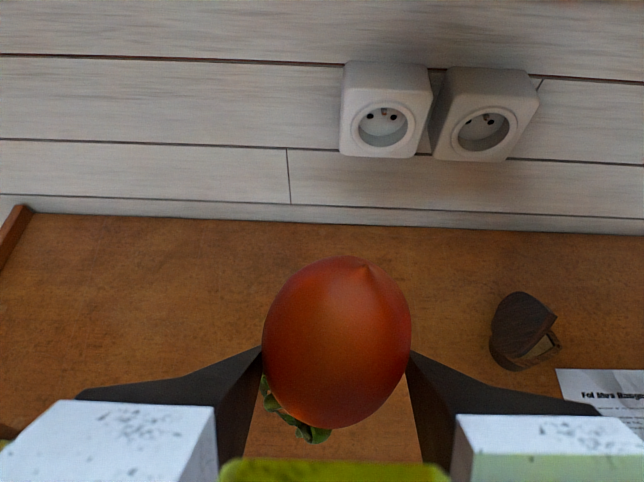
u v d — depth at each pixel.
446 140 0.288
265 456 0.312
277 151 0.351
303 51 0.265
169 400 0.087
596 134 0.323
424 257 0.427
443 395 0.093
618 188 0.383
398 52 0.264
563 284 0.413
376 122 0.291
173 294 0.390
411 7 0.237
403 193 0.400
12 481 0.061
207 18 0.246
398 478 0.050
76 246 0.419
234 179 0.387
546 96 0.291
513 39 0.253
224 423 0.090
